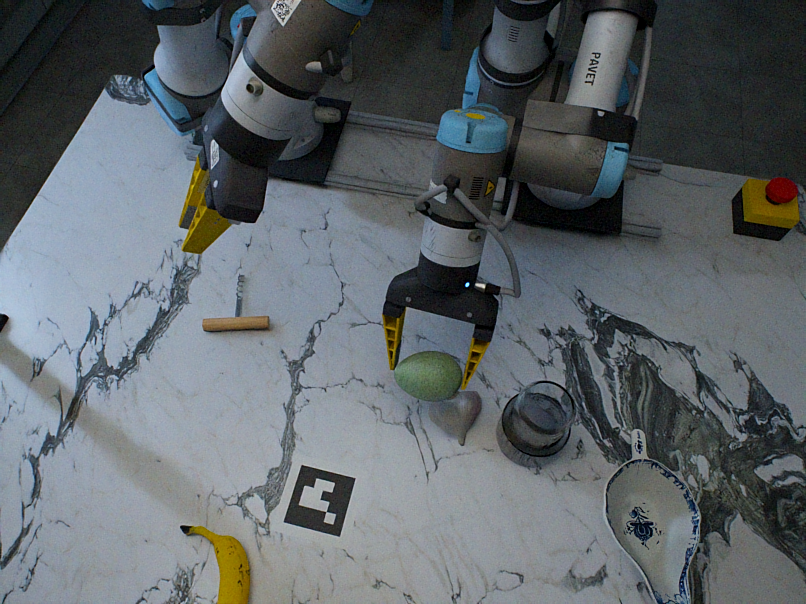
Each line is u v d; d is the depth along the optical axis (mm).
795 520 743
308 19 404
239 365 838
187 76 754
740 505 751
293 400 814
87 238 939
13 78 2121
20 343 854
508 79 767
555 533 734
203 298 889
